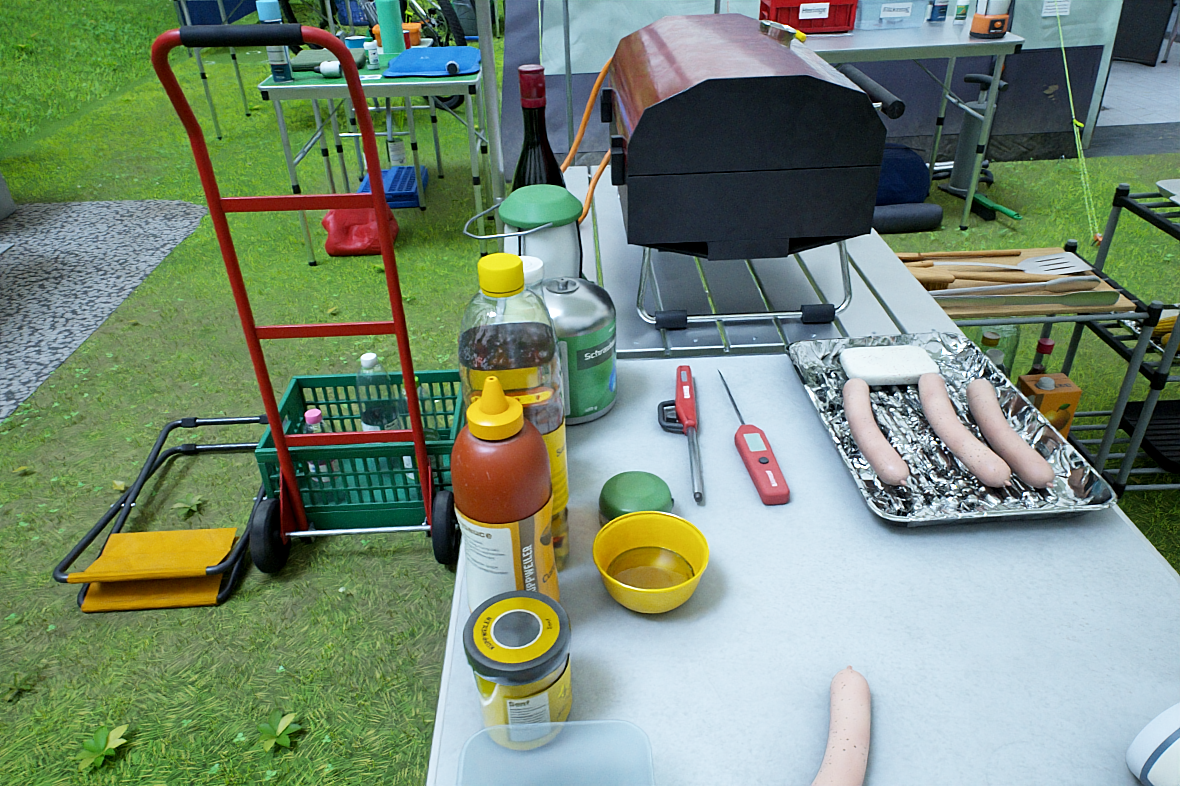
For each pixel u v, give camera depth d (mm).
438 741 602
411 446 1739
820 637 672
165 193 3812
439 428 2070
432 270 3020
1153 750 533
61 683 1541
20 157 4295
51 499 1986
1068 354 1956
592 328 876
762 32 1200
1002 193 3523
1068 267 1736
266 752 1387
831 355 1026
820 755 585
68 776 1385
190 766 1390
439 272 3018
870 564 738
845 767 548
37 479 2053
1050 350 1784
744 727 605
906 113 3762
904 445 882
